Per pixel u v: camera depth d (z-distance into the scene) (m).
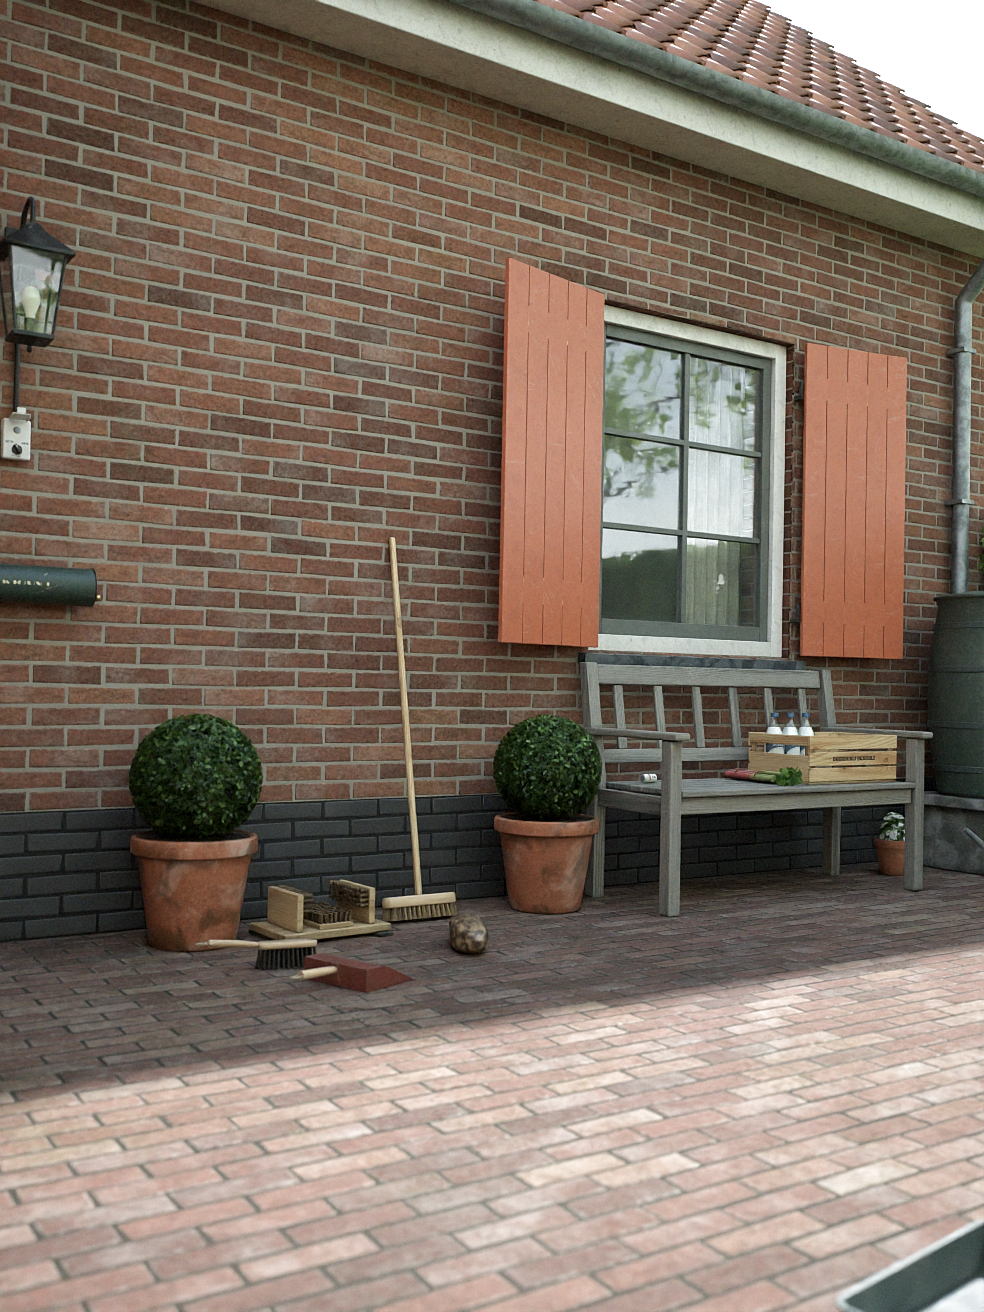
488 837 4.709
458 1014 3.046
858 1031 2.968
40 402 3.820
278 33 4.252
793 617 5.602
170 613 4.042
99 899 3.914
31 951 3.650
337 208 4.375
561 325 4.739
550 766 4.349
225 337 4.149
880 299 5.933
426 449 4.567
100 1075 2.528
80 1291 1.640
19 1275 1.679
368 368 4.437
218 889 3.682
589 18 5.086
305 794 4.298
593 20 5.064
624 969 3.563
